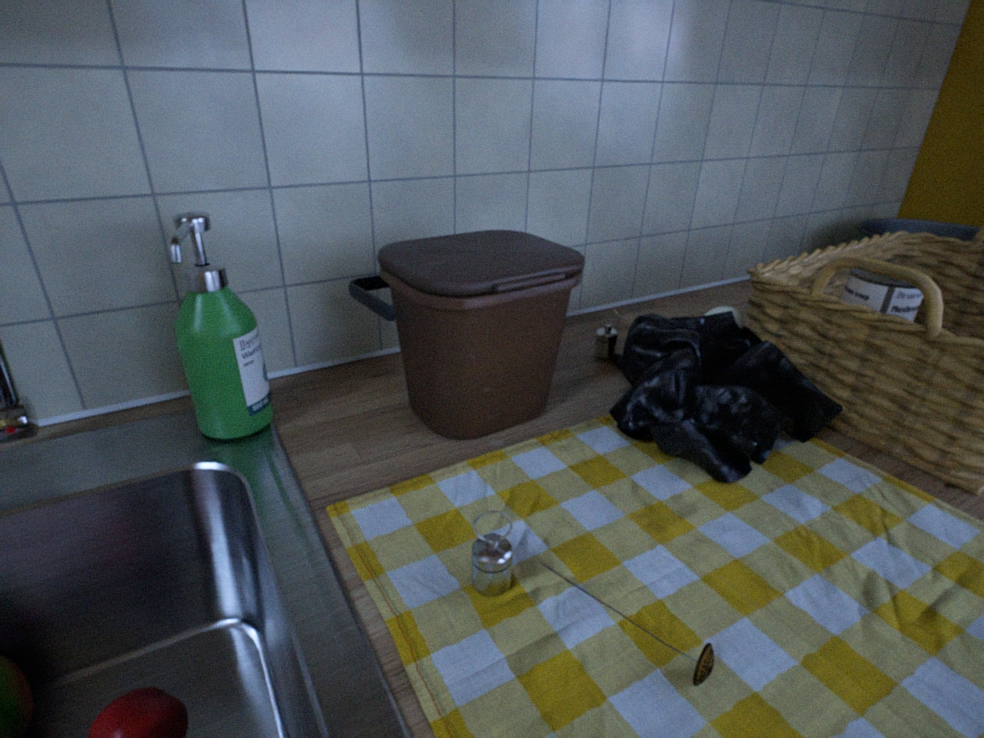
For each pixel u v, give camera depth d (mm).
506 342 492
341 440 526
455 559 398
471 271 459
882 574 394
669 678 321
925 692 317
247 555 509
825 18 832
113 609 494
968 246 722
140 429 530
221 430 508
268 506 440
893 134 1035
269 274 586
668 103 752
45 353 516
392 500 452
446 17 570
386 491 461
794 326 559
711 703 309
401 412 572
